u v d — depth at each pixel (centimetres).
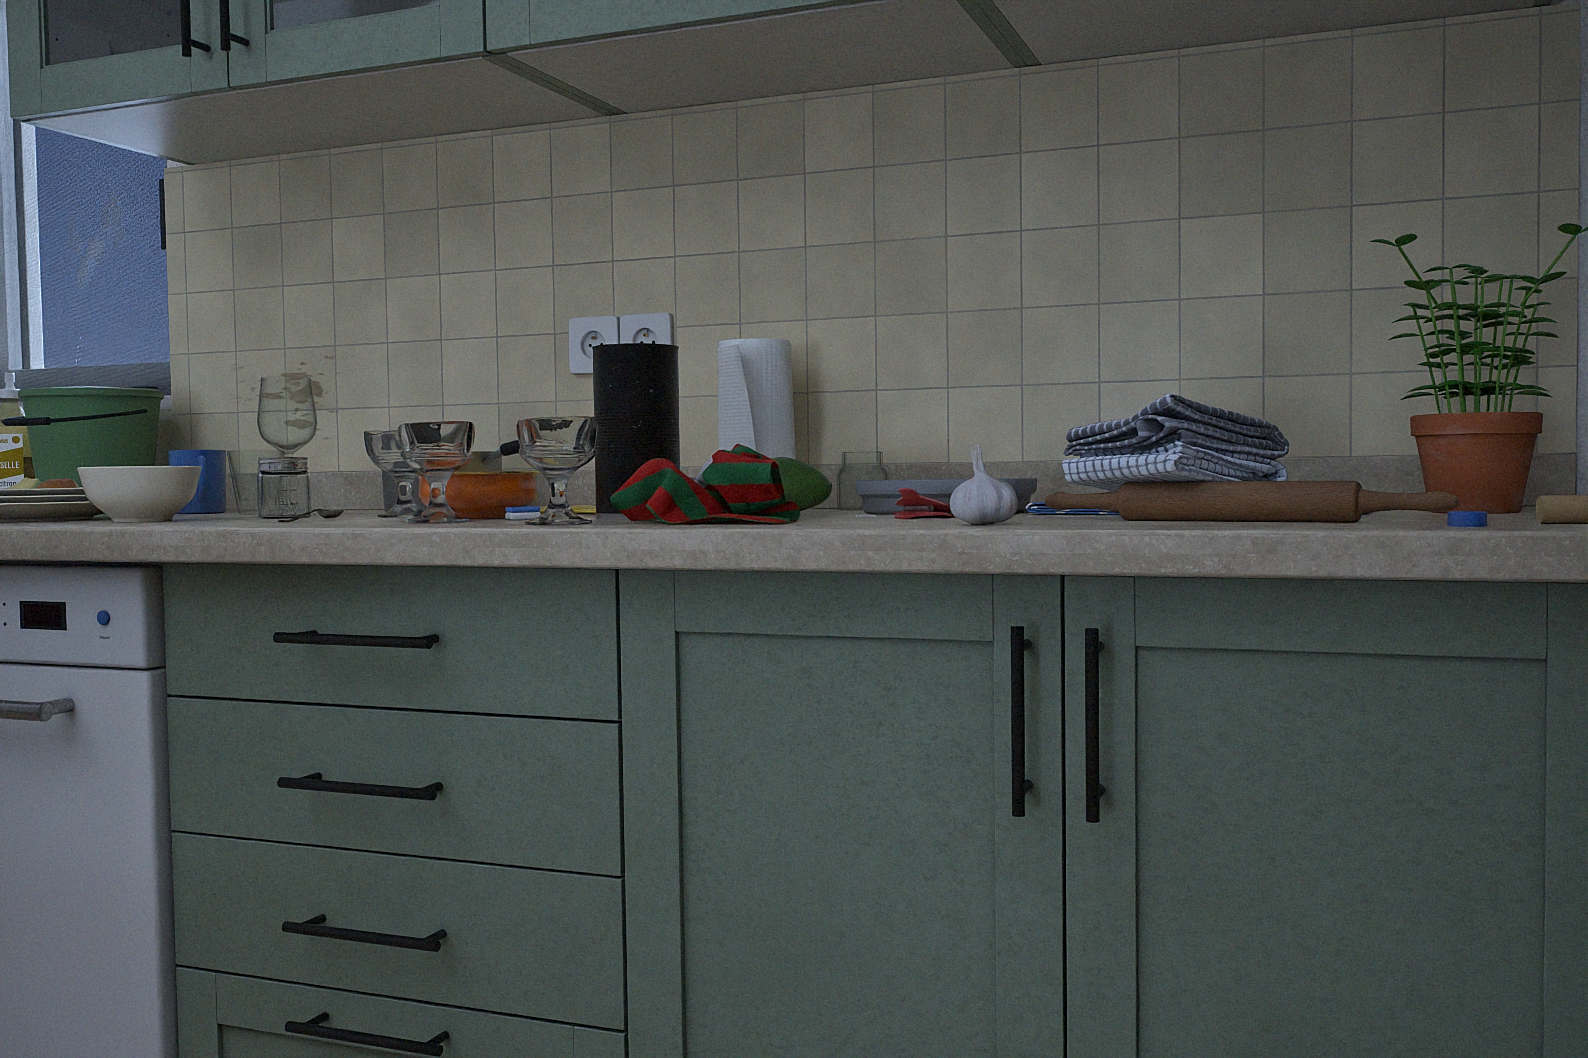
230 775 162.0
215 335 232.5
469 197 213.6
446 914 152.0
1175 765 124.2
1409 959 118.0
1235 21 165.1
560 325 208.9
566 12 168.8
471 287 214.2
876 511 165.9
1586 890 112.3
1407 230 166.9
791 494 167.1
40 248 252.6
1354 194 168.9
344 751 155.9
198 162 231.4
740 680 139.0
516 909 148.8
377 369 221.1
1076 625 126.0
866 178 190.8
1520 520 125.9
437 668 151.0
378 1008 155.9
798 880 137.8
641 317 202.8
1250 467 136.6
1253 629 120.6
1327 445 171.2
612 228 205.0
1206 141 174.7
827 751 136.1
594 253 206.3
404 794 147.9
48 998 171.6
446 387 216.6
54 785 169.6
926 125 187.4
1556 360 161.9
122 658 164.2
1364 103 168.0
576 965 146.4
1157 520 135.7
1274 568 114.0
